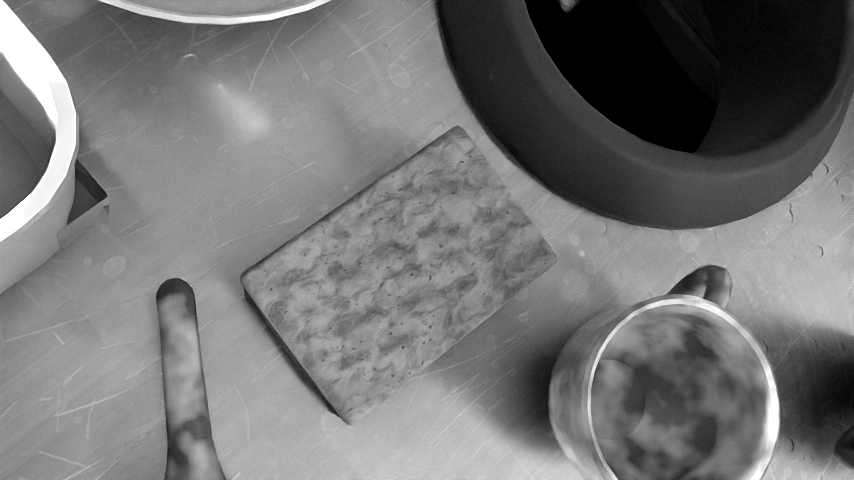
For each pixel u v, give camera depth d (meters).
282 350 0.295
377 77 0.324
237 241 0.298
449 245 0.281
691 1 1.088
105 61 0.297
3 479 0.265
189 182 0.298
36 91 0.220
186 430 0.274
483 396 0.312
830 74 0.351
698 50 0.624
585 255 0.334
